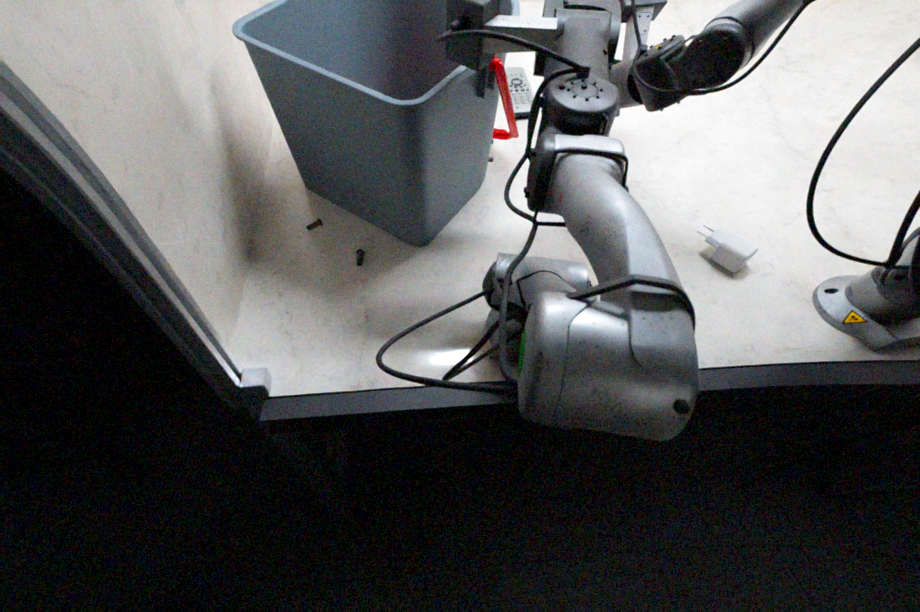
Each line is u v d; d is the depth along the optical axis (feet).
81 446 3.734
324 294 2.324
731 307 2.281
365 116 1.914
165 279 1.461
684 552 4.169
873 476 4.071
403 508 4.359
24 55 1.172
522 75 3.252
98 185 1.168
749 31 1.840
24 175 1.072
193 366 1.780
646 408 0.707
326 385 2.052
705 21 3.768
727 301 2.300
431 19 2.610
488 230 2.564
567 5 1.759
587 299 0.765
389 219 2.427
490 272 1.897
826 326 2.222
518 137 3.008
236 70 2.451
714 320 2.240
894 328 2.111
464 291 2.335
